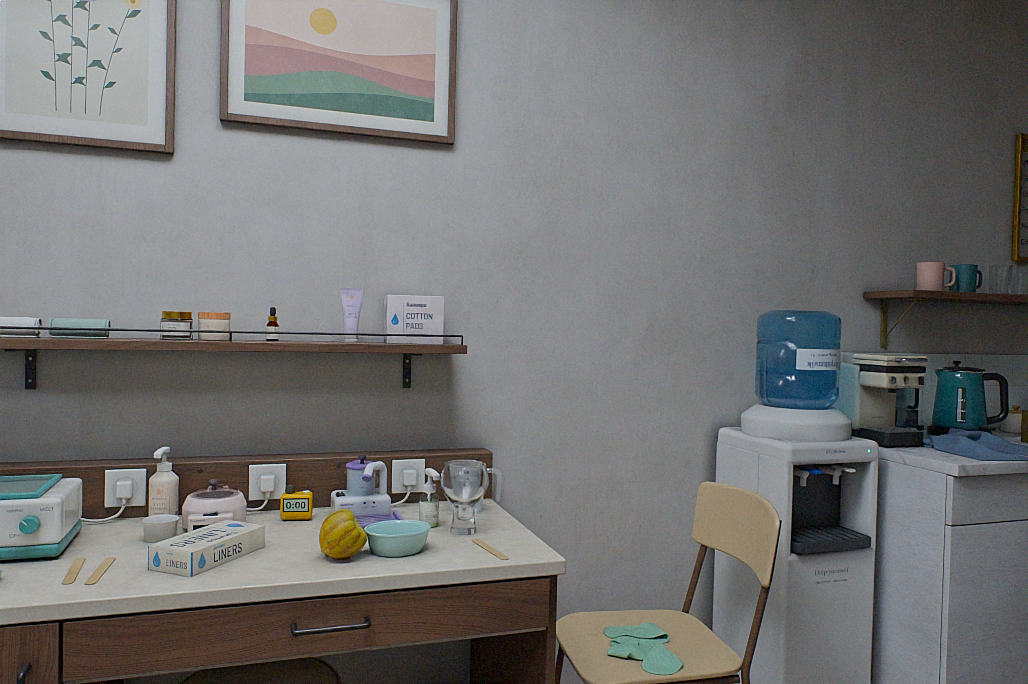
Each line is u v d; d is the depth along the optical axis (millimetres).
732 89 2267
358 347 1761
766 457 2023
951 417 2350
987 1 2585
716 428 2280
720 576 2217
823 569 1988
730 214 2276
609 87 2136
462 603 1414
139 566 1376
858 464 2082
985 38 2587
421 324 1853
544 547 1555
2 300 1674
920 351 2530
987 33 2589
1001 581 1944
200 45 1790
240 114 1802
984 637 1930
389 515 1720
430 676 2013
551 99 2081
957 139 2558
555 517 2117
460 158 2002
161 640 1248
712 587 2290
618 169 2152
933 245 2536
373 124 1914
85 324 1639
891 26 2454
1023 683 1979
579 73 2105
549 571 1467
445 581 1400
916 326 2521
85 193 1721
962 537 1896
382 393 1951
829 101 2383
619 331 2166
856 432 2211
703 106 2236
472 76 2007
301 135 1870
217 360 1821
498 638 1797
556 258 2098
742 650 2109
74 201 1714
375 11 1908
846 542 1992
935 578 1923
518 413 2073
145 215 1762
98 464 1681
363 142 1919
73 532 1501
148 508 1708
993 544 1931
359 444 1936
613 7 2134
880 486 2099
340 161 1902
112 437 1752
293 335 1876
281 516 1702
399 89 1933
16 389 1687
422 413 1987
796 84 2341
